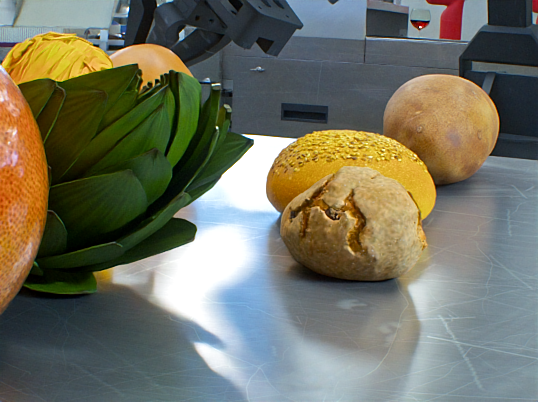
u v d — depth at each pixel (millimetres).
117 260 281
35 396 198
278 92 2665
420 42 2514
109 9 3205
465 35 5713
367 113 2594
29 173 194
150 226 259
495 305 279
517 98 874
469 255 339
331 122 2632
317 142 379
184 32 3027
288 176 372
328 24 2581
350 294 285
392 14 3240
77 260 260
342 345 240
